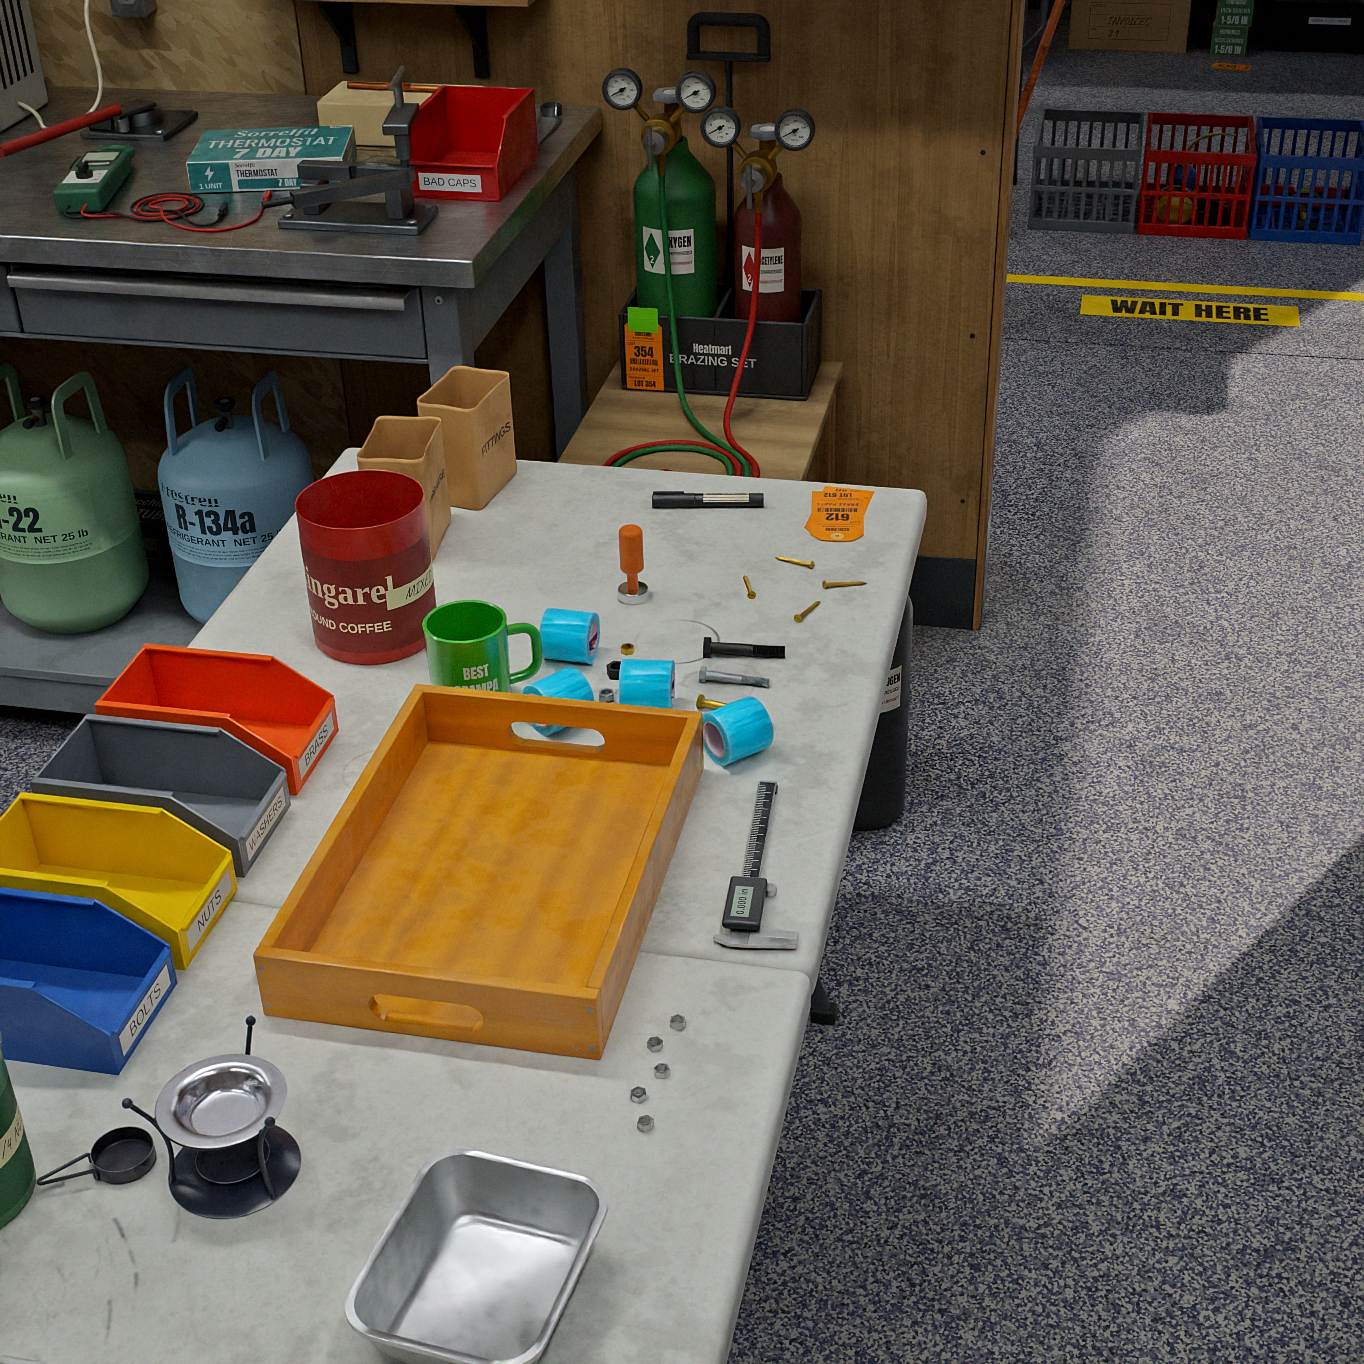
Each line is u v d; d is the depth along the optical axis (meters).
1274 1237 2.313
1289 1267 2.276
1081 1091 2.521
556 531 2.266
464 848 1.756
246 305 2.707
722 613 2.102
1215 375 4.349
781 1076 1.520
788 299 3.066
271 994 1.574
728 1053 1.539
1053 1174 2.404
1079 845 2.949
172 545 3.141
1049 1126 2.471
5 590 3.187
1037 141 5.056
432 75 3.147
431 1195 1.380
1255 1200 2.361
